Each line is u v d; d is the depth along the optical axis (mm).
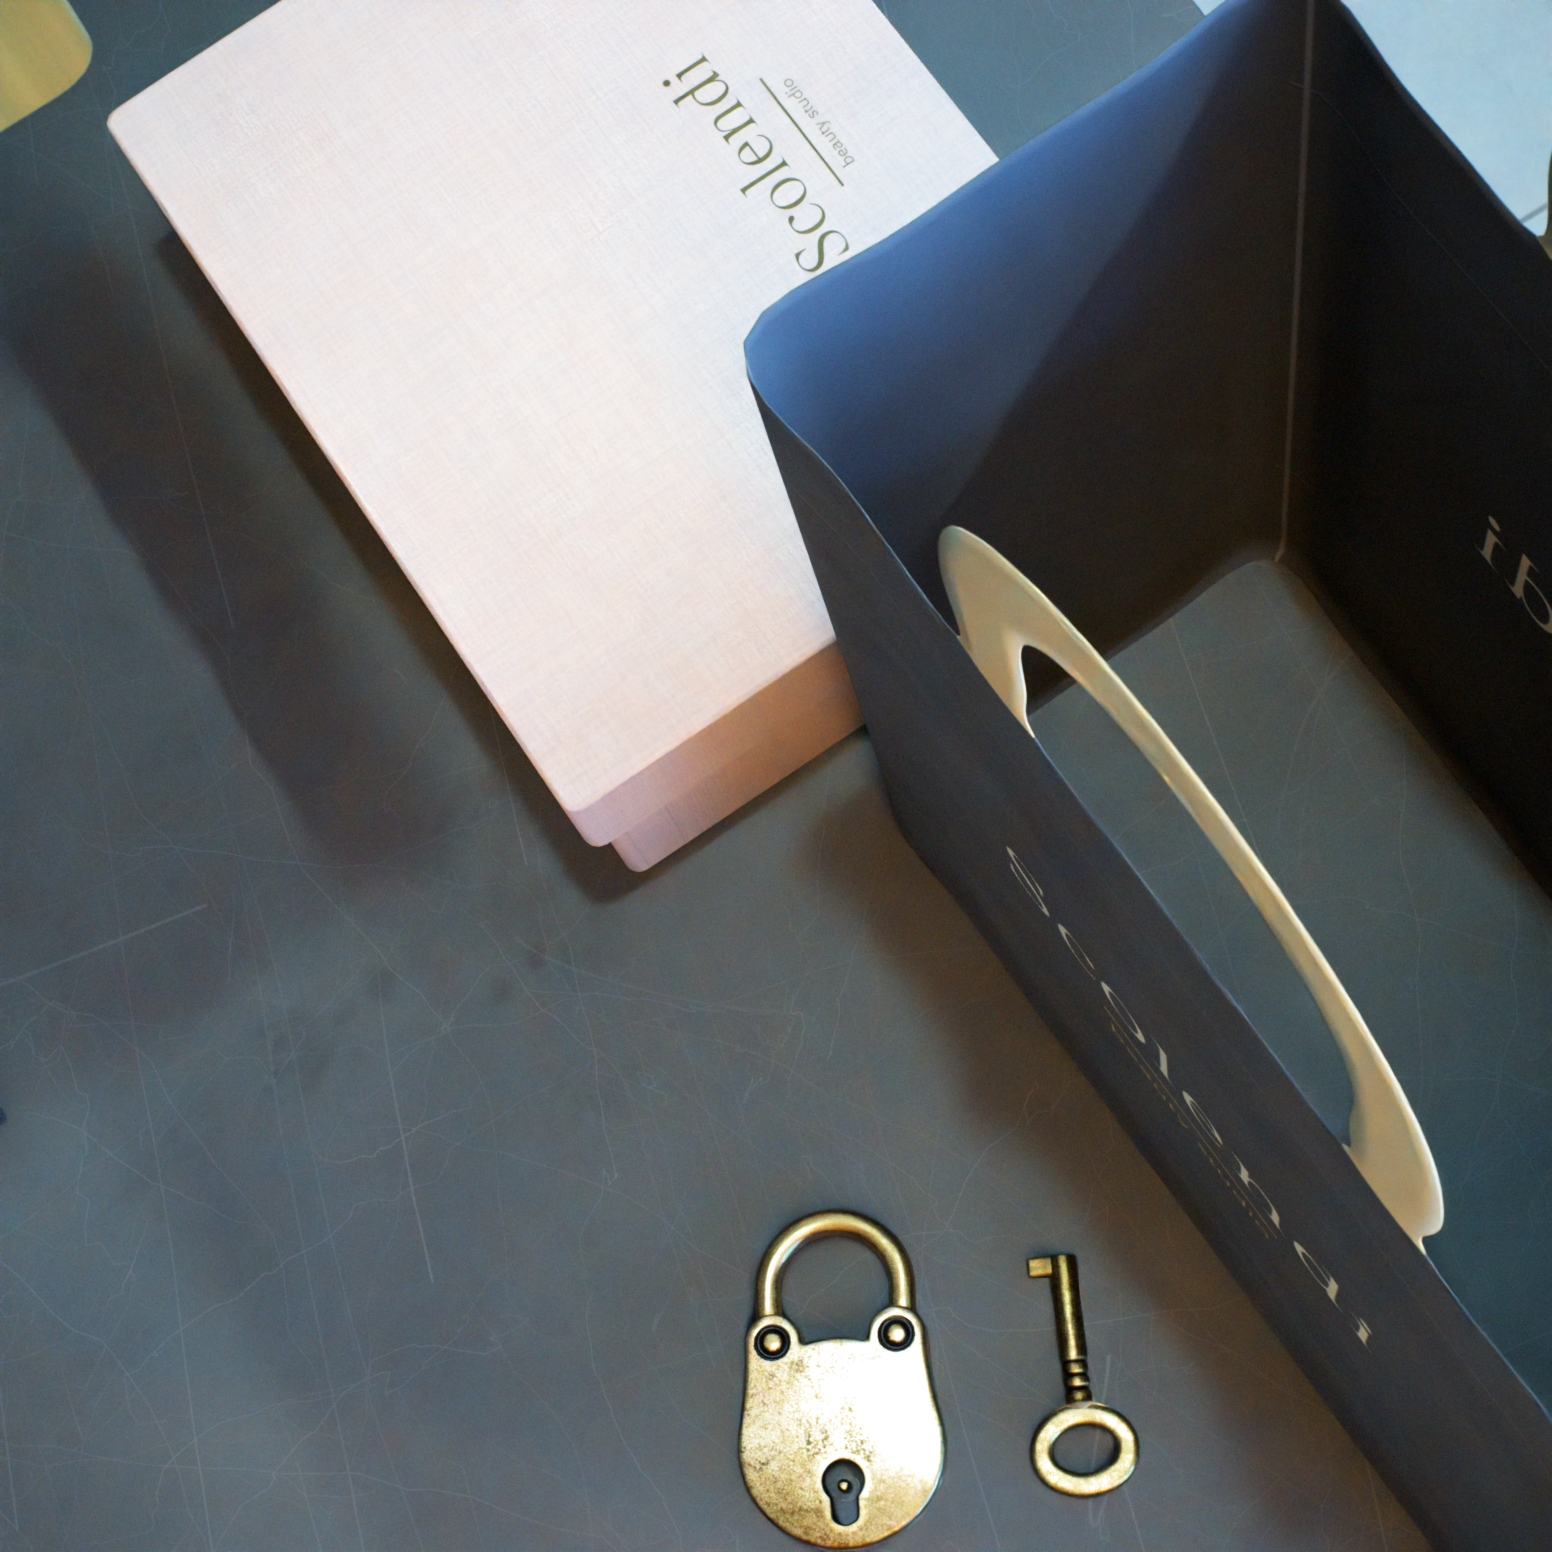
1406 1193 372
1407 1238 393
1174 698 646
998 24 690
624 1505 616
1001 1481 609
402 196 623
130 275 699
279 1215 639
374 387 613
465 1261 633
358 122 628
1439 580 562
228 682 671
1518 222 424
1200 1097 491
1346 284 509
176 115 634
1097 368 517
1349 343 525
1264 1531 601
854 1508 609
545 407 608
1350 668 643
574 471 603
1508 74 1649
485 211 620
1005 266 463
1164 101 448
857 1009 637
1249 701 644
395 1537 620
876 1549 609
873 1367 609
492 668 595
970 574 375
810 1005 638
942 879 631
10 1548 628
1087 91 683
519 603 598
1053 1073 629
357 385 613
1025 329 487
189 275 697
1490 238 437
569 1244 631
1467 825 632
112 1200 644
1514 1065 619
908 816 615
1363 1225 420
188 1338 635
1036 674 631
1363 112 452
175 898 660
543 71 627
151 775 667
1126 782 643
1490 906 627
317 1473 625
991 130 684
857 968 639
